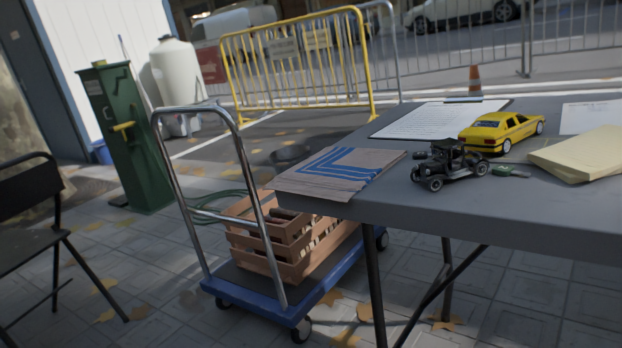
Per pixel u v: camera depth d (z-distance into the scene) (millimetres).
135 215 2775
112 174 3950
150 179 2747
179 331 1531
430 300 996
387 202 584
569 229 444
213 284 1488
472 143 653
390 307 1425
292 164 2520
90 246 2435
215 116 5973
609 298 1276
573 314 1244
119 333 1593
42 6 4106
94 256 2294
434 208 540
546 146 653
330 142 3506
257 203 1121
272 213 1597
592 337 1156
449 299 1242
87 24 4448
